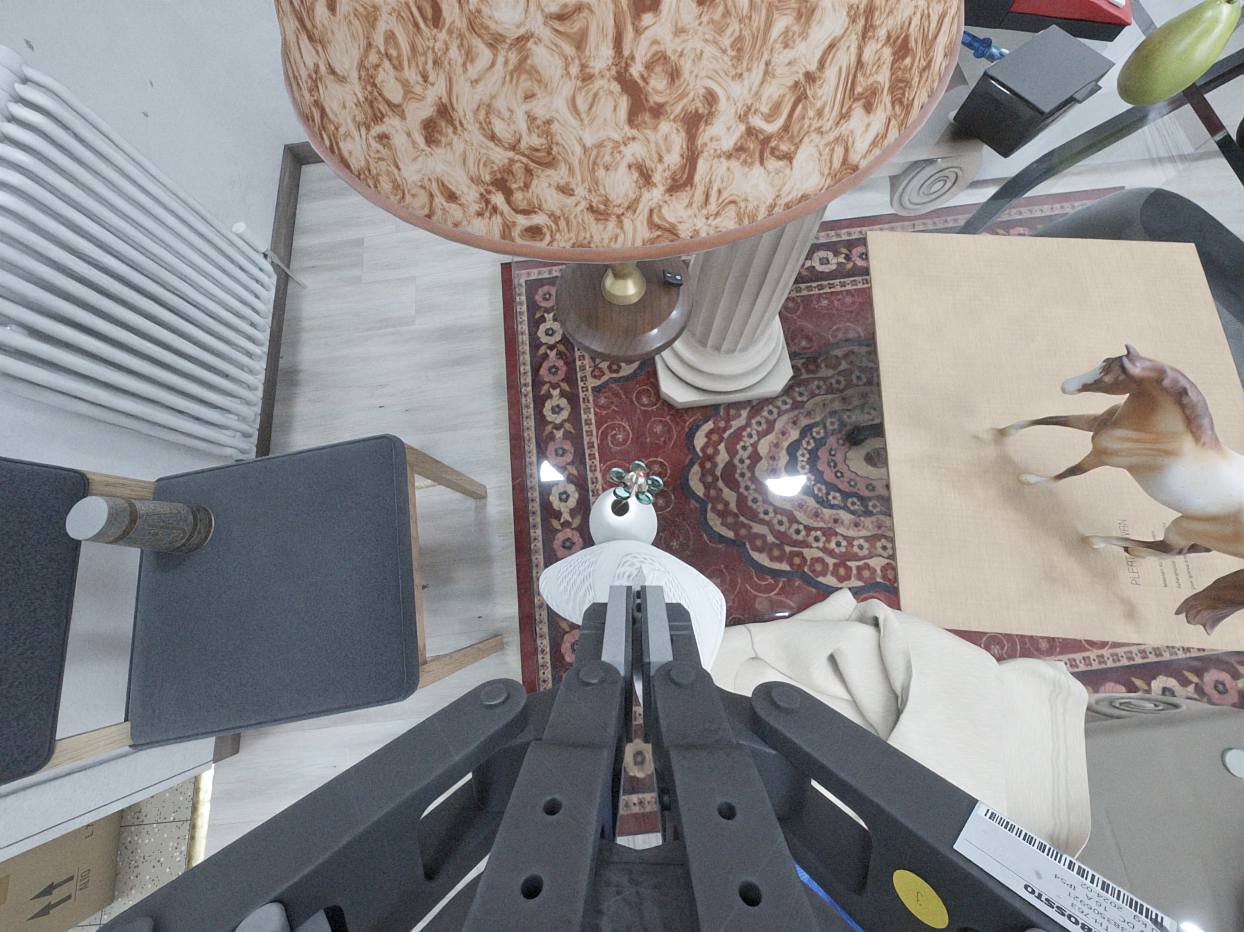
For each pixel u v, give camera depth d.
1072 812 0.325
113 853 1.006
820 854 0.070
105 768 0.791
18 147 0.754
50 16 0.852
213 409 1.031
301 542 0.701
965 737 0.334
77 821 0.742
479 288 1.391
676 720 0.074
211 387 1.122
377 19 0.136
